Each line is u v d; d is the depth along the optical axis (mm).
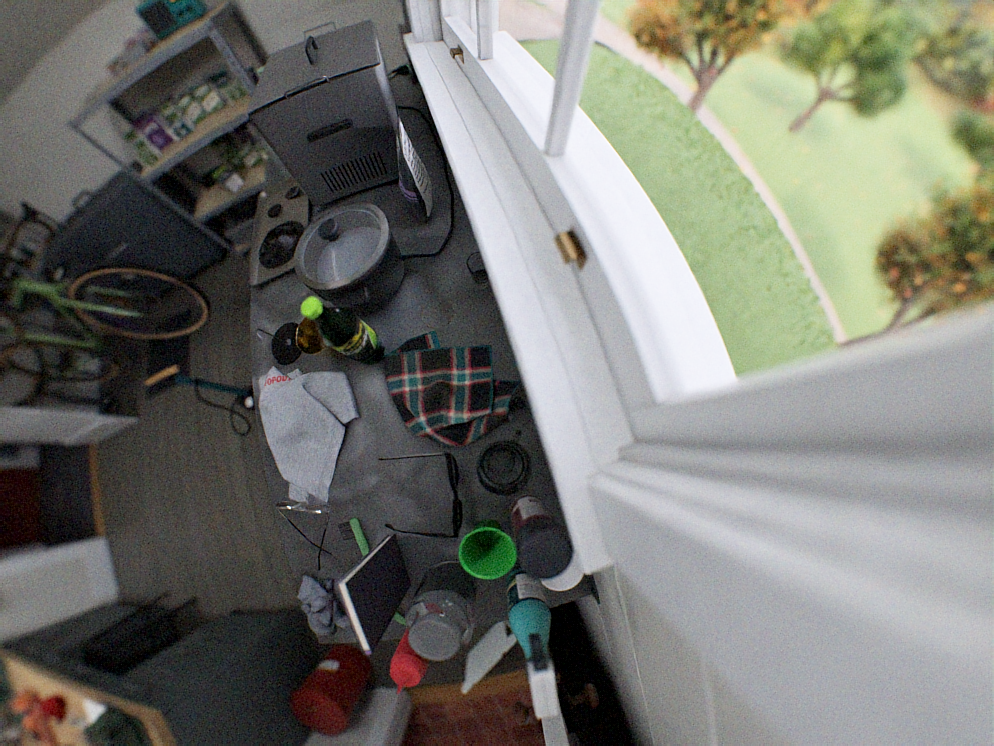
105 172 809
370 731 788
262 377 531
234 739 467
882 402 57
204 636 774
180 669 563
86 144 631
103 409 1424
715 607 88
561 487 281
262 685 715
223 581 1195
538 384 301
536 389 300
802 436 95
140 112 701
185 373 1476
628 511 178
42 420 767
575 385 300
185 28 467
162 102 670
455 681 1108
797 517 69
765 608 60
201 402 1444
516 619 319
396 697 1018
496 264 330
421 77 435
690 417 186
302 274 433
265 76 363
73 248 821
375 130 479
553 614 1203
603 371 303
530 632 287
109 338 1569
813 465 76
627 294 249
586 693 362
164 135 781
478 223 344
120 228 938
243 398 1438
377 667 1119
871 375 61
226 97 829
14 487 989
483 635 1180
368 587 321
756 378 133
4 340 731
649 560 154
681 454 176
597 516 259
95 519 1211
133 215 933
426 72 440
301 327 476
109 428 1268
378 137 498
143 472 1326
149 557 1187
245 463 1367
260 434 513
